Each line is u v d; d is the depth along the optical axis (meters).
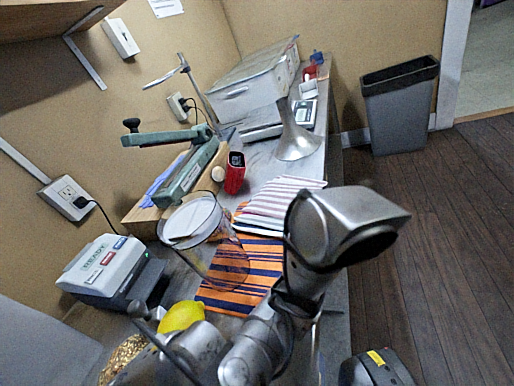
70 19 0.641
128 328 0.506
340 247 0.183
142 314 0.425
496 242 1.126
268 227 0.544
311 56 1.633
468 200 1.332
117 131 0.848
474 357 0.878
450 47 1.542
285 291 0.308
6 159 0.581
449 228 1.251
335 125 1.985
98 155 0.776
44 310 0.609
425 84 1.484
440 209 1.351
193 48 1.341
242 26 1.792
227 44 1.739
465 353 0.892
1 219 0.561
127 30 0.898
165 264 0.550
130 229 0.713
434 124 1.855
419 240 1.261
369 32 1.609
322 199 0.201
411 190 1.528
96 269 0.503
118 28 0.864
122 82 0.894
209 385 0.213
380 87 1.545
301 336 0.306
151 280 0.526
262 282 0.458
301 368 0.333
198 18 1.429
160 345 0.220
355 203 0.189
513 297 0.963
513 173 1.361
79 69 0.760
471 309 0.976
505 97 1.871
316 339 0.362
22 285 0.578
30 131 0.628
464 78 2.298
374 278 1.200
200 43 1.413
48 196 0.611
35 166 0.626
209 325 0.261
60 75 0.709
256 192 0.709
